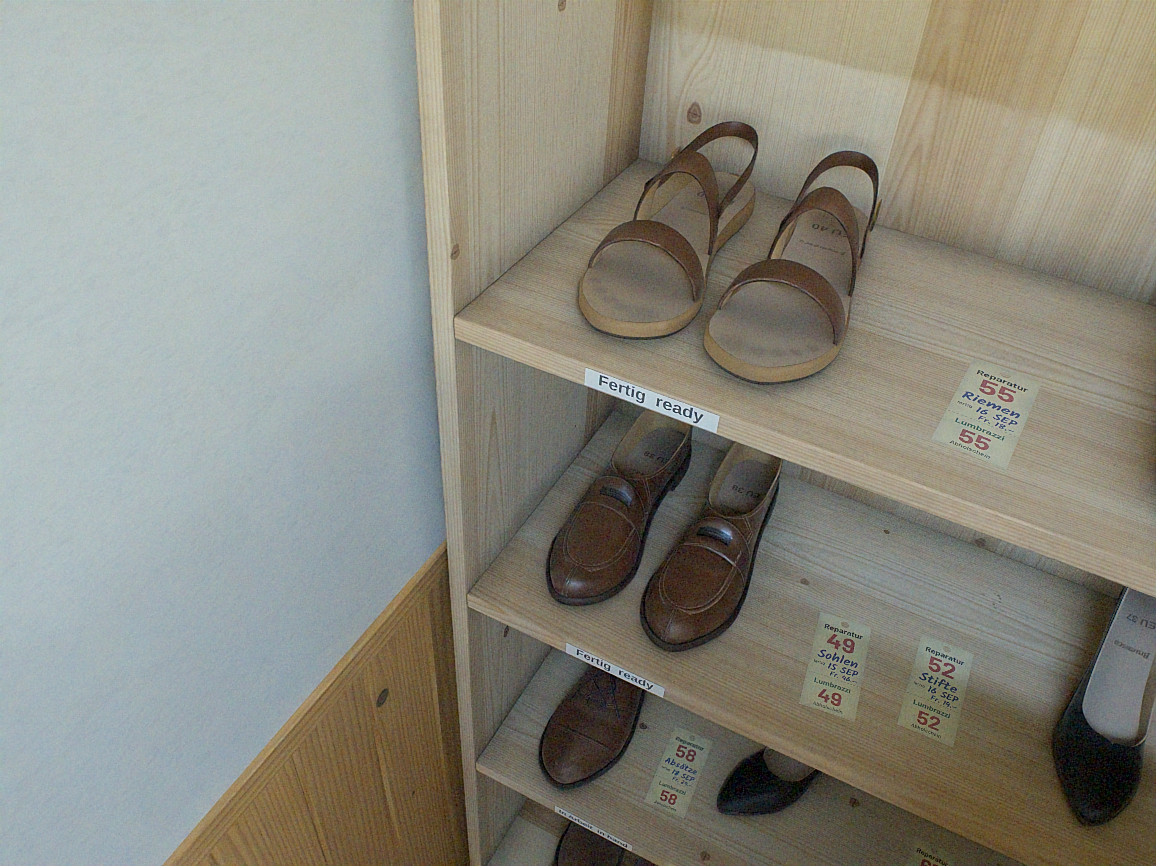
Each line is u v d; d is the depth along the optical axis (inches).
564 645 33.94
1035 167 28.76
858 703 32.33
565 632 33.97
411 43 23.65
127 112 16.82
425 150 23.59
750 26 30.40
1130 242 28.68
